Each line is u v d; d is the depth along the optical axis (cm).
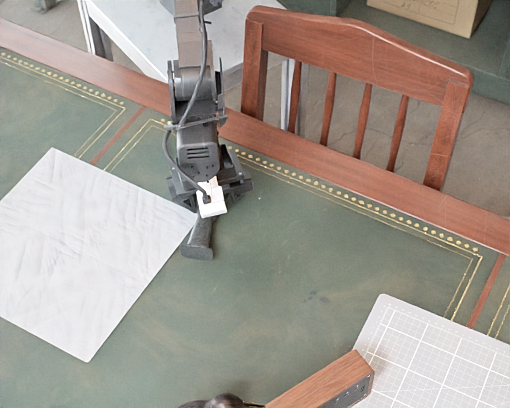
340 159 139.7
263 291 123.1
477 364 114.8
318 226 130.7
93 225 131.0
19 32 161.6
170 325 119.5
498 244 128.2
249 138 143.0
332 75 142.9
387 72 136.8
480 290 122.9
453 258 126.6
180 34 114.5
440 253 127.2
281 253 127.5
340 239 129.1
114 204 133.7
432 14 260.4
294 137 143.0
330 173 137.7
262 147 141.6
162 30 165.5
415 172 240.7
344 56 138.8
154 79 152.7
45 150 141.6
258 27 142.4
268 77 267.0
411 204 133.4
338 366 107.0
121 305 121.6
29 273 125.3
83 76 153.4
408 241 128.7
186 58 114.1
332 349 116.8
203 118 116.7
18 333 118.9
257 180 136.9
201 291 123.2
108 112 147.4
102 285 123.9
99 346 117.3
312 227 130.6
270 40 143.7
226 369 115.0
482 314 120.2
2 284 124.1
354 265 125.9
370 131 251.3
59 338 118.2
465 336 117.6
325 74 267.7
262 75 150.4
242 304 121.7
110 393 112.8
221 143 142.3
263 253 127.5
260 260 126.7
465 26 257.2
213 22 167.0
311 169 138.3
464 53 255.4
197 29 115.7
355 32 135.1
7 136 143.8
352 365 107.0
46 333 118.7
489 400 111.4
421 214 132.0
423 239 128.9
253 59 147.0
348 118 254.9
